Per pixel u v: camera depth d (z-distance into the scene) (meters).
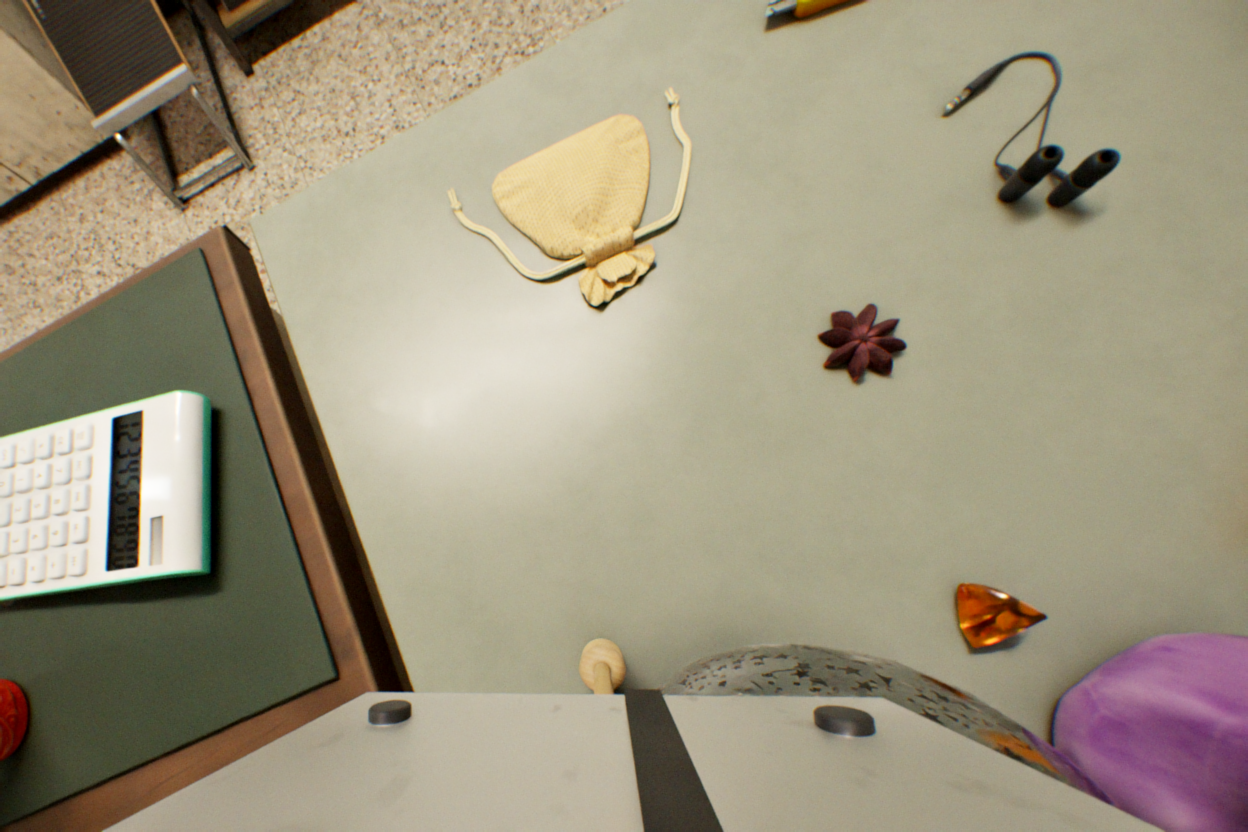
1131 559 0.186
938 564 0.198
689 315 0.234
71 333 0.304
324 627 0.245
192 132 1.397
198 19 1.445
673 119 0.249
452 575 0.237
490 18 1.256
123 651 0.261
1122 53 0.215
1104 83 0.214
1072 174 0.199
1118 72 0.214
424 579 0.239
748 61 0.249
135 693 0.256
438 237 0.268
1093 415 0.196
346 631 0.243
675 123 0.249
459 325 0.257
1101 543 0.189
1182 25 0.212
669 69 0.257
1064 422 0.197
